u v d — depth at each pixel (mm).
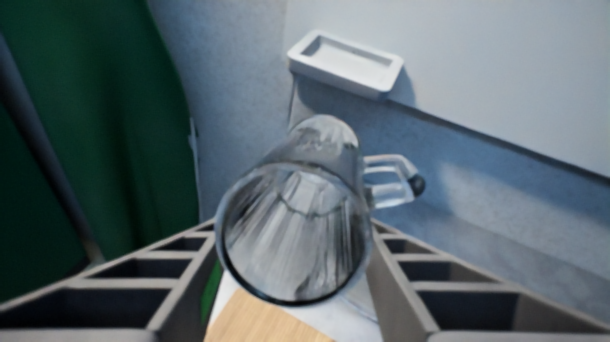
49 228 1088
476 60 389
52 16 473
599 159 403
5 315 65
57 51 497
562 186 456
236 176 728
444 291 75
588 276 509
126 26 543
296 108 552
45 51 489
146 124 696
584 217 471
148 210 850
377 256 97
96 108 580
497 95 403
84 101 557
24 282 1084
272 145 604
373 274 102
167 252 91
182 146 734
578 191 452
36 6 456
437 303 76
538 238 521
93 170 635
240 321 391
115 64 584
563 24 339
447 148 488
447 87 420
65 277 1253
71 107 549
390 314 83
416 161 523
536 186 471
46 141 981
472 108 424
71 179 643
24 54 483
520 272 496
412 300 70
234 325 388
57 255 1162
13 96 896
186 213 891
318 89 514
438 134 481
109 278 83
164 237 950
